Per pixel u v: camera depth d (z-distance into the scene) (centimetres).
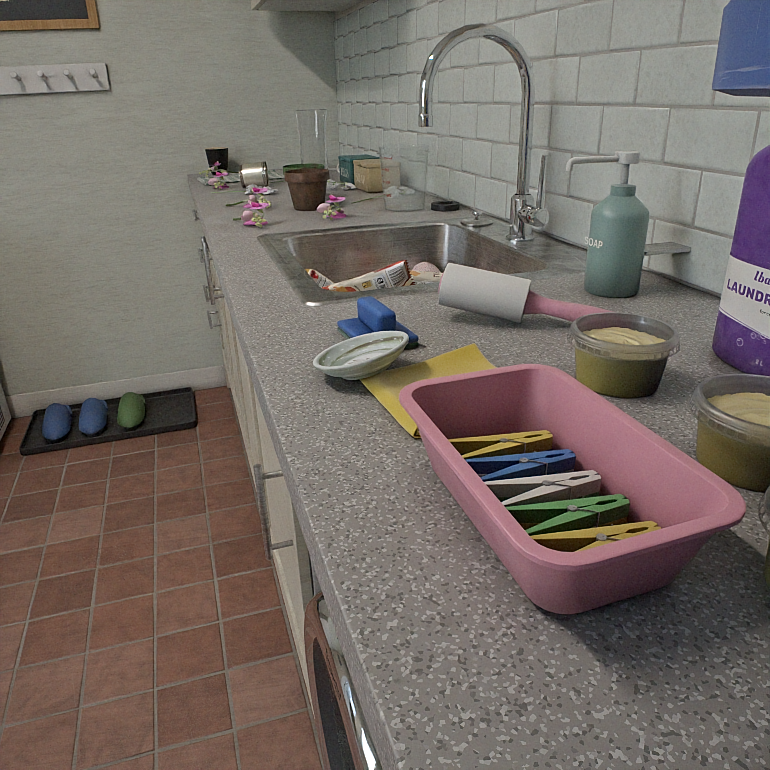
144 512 193.3
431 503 42.2
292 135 246.6
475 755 25.8
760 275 56.3
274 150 246.6
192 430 241.2
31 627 150.6
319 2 201.3
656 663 29.8
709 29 76.1
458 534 39.2
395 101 184.9
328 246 127.1
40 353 248.1
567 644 31.0
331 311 80.3
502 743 26.3
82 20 208.0
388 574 36.0
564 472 42.8
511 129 125.2
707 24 76.3
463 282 72.5
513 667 29.9
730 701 27.7
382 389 56.7
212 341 269.1
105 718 127.5
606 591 31.6
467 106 141.7
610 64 94.5
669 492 35.8
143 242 244.5
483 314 74.3
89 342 252.7
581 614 32.8
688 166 83.5
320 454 48.3
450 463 35.9
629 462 39.0
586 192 105.5
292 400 57.0
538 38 111.2
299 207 152.1
